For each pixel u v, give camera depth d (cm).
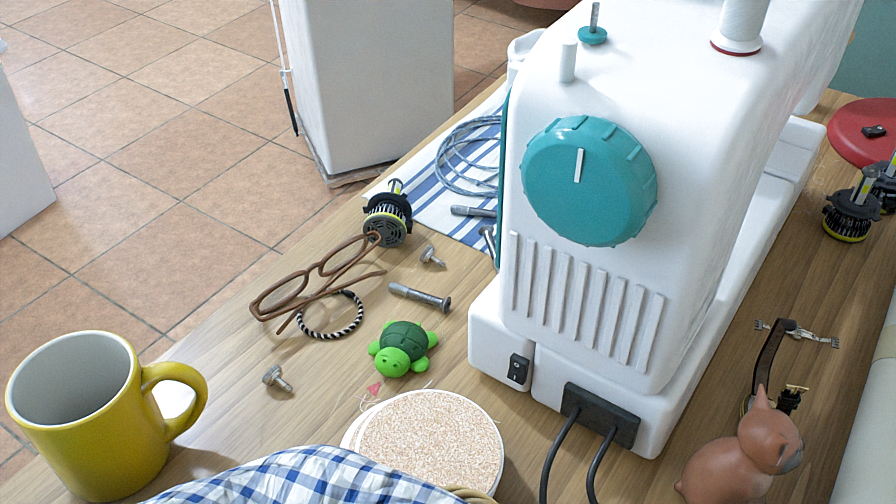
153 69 244.8
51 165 206.2
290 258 68.9
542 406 56.5
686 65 37.3
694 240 38.4
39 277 173.8
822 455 53.2
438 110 193.6
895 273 66.6
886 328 58.5
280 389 58.0
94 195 196.2
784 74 38.1
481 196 74.9
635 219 36.7
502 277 49.5
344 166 193.4
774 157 66.5
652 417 48.6
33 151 183.6
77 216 189.9
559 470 52.6
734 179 36.3
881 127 78.5
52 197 193.2
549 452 49.4
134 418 48.0
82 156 209.2
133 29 266.0
